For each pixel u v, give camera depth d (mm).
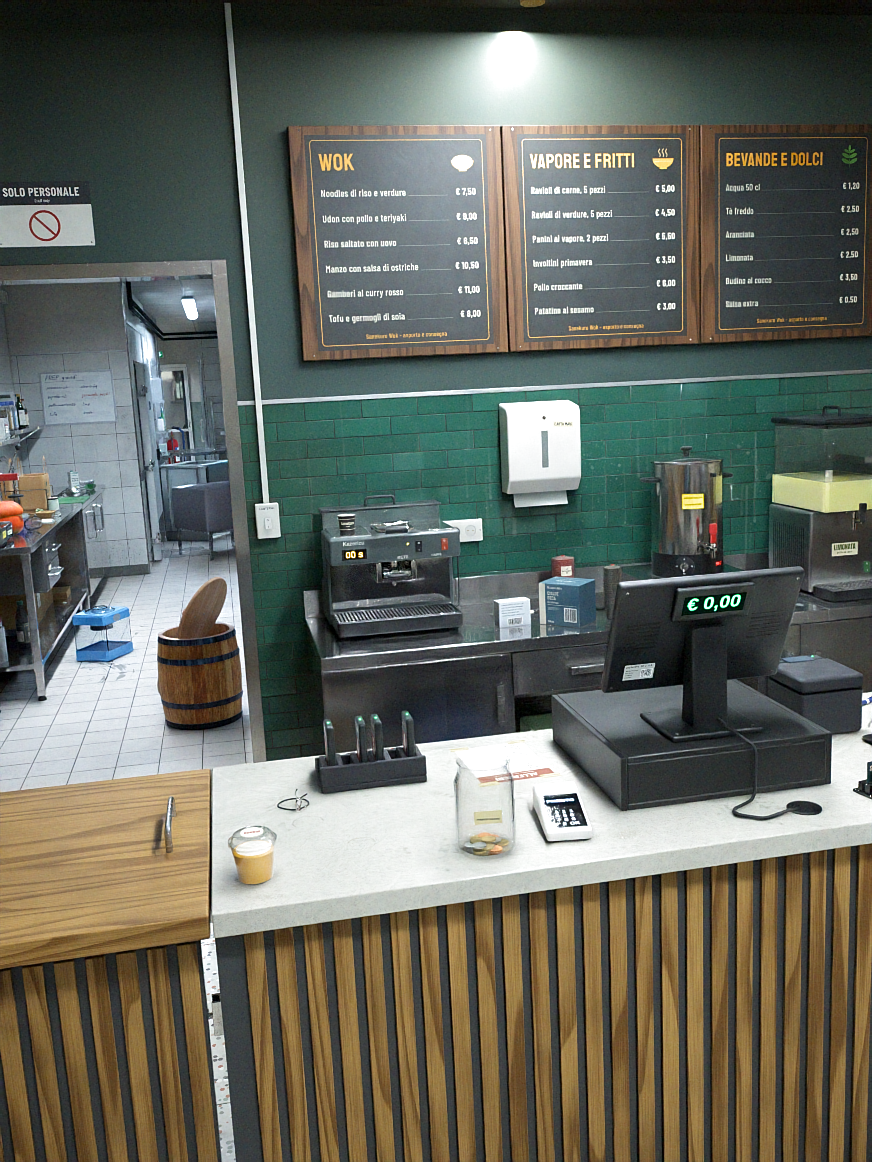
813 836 1805
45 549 6625
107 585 9867
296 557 3829
